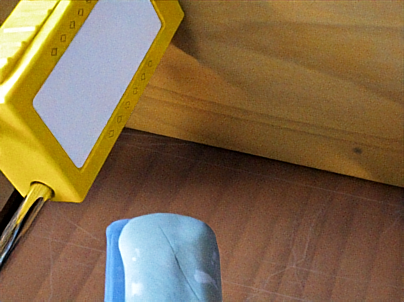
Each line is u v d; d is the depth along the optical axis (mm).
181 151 299
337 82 246
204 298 81
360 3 220
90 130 206
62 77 197
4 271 188
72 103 200
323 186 282
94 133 208
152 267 85
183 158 297
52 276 269
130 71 222
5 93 180
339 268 260
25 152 193
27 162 196
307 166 284
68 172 197
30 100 187
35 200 199
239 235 272
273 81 256
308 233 270
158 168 295
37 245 277
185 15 247
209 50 255
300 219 274
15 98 181
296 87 254
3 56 189
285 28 236
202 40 253
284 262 263
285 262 263
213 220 277
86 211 285
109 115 213
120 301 81
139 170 295
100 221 281
